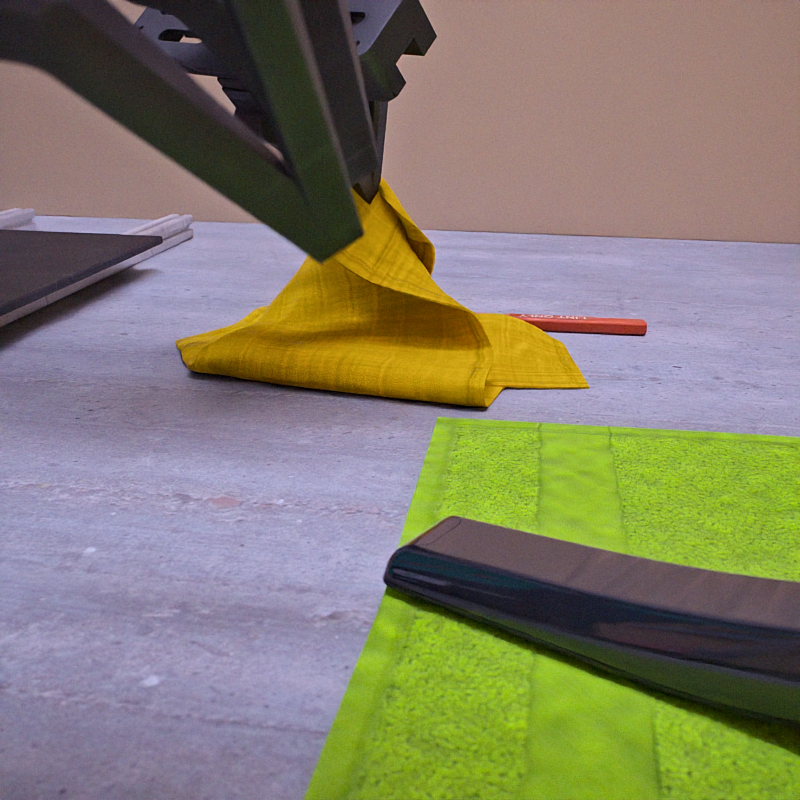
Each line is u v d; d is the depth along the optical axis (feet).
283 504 1.113
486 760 0.687
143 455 1.246
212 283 2.219
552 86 2.776
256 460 1.235
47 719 0.745
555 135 2.819
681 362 1.668
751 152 2.750
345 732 0.714
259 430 1.336
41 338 1.764
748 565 0.961
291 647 0.841
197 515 1.083
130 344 1.734
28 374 1.561
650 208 2.845
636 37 2.698
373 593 0.928
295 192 0.550
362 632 0.864
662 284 2.266
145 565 0.974
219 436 1.313
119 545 1.014
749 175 2.771
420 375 1.439
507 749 0.698
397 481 1.178
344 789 0.658
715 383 1.559
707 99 2.722
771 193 2.777
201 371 1.546
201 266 2.403
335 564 0.981
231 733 0.732
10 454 1.244
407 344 1.561
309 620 0.882
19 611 0.890
